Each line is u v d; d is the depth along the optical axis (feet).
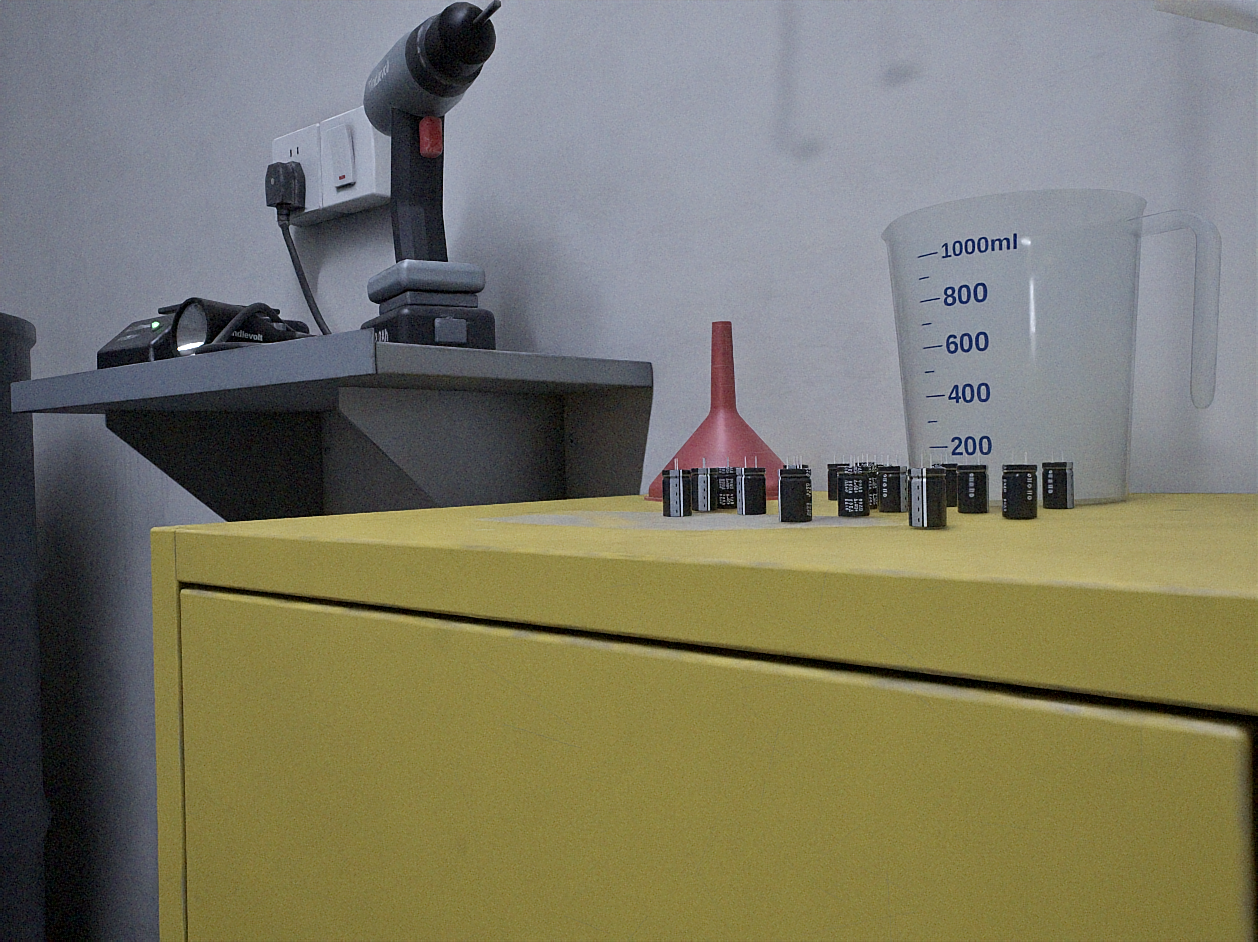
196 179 4.335
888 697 0.852
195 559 1.576
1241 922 0.697
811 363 2.501
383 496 3.592
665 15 2.754
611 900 1.053
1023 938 0.788
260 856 1.478
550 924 1.110
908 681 0.847
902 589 0.841
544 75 3.043
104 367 3.355
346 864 1.346
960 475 1.523
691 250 2.720
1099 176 2.076
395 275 2.632
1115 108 2.055
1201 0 1.148
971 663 0.806
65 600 5.276
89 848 5.162
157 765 1.669
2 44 5.553
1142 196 2.028
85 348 5.051
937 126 2.286
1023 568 0.832
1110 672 0.742
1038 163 2.150
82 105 4.983
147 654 4.732
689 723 0.983
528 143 3.093
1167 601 0.717
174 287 4.481
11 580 3.993
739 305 2.629
